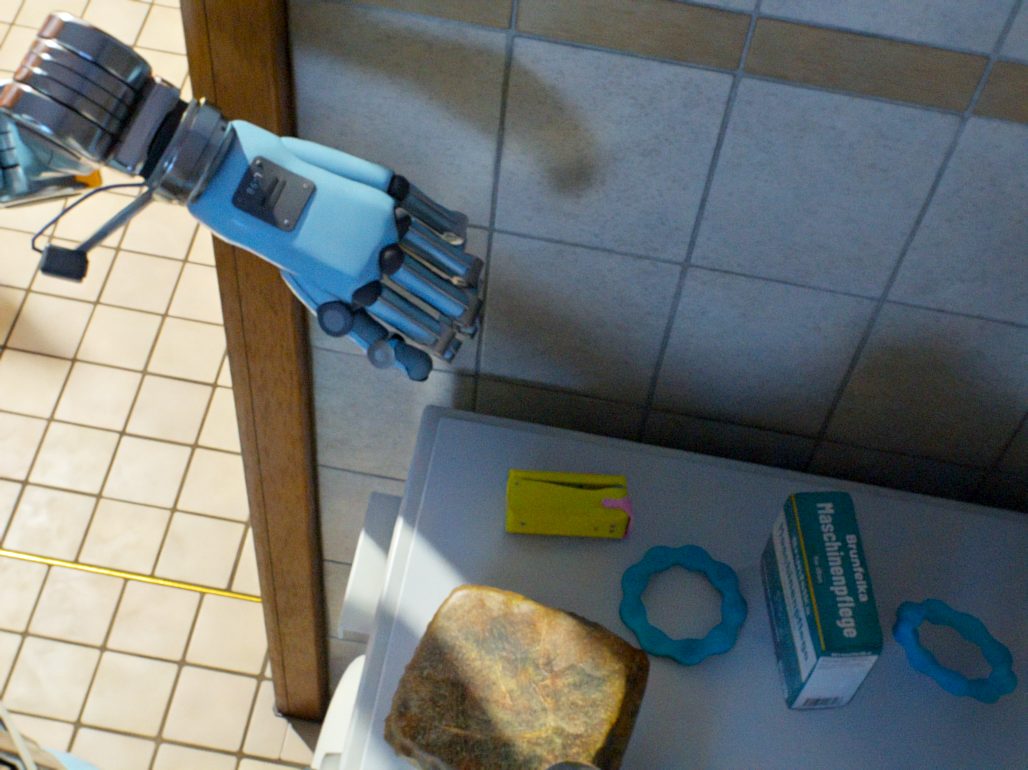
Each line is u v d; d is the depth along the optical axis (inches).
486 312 49.90
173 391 89.24
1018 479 52.95
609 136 42.34
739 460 54.73
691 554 47.79
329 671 76.45
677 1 38.13
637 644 46.55
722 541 48.75
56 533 83.64
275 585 66.57
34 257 93.59
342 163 35.68
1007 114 39.40
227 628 81.49
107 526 84.15
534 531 47.79
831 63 38.93
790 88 39.85
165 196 35.07
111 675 79.50
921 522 49.78
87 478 85.64
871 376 49.44
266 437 56.36
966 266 44.41
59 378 89.06
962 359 47.97
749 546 48.74
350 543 64.75
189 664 80.25
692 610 47.33
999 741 45.85
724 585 47.36
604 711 40.88
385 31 40.48
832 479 50.55
